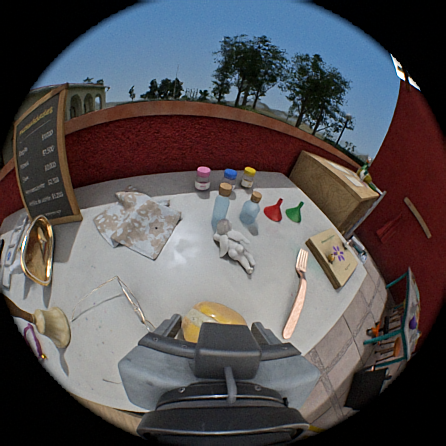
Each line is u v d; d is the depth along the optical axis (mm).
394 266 1012
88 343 81
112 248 210
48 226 146
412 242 717
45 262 110
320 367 482
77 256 170
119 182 344
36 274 72
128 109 232
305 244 321
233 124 395
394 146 795
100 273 171
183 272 219
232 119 370
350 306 878
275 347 69
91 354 70
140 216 244
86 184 318
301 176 594
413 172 591
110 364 75
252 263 243
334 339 651
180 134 362
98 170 314
